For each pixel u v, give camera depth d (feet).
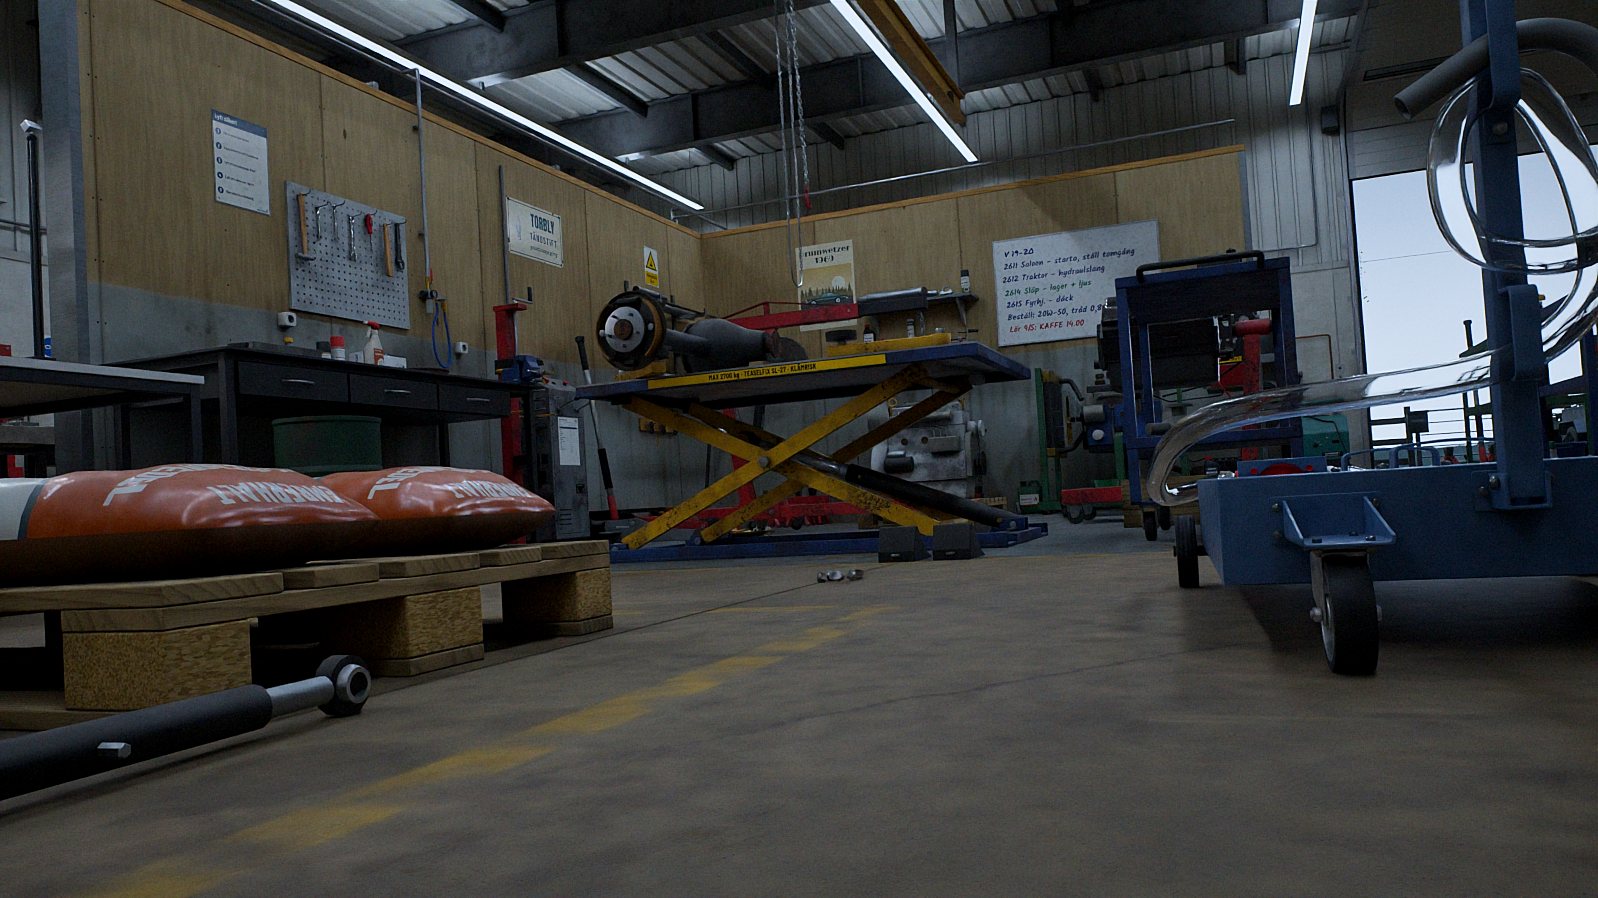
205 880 1.946
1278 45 40.555
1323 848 1.763
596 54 33.004
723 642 4.924
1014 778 2.305
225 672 3.614
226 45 16.412
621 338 12.191
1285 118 41.174
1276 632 4.198
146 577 3.933
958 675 3.650
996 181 45.224
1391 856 1.708
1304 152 40.919
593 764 2.669
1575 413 46.668
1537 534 3.443
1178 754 2.423
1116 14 35.833
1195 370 17.342
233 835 2.228
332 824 2.266
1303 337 40.678
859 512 21.455
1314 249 40.763
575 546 5.552
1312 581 3.408
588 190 25.557
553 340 23.815
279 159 17.192
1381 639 3.873
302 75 17.746
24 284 28.401
